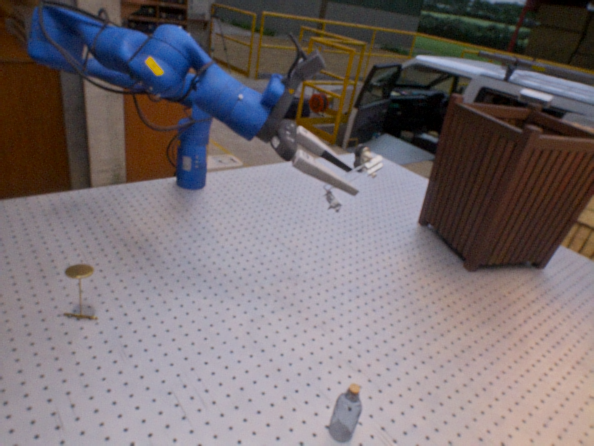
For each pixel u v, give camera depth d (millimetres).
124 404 618
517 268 1163
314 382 708
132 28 7076
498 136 992
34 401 599
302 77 624
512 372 804
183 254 971
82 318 751
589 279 1173
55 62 765
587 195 1057
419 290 995
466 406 715
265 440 604
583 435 700
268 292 899
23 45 2427
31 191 2629
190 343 740
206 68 623
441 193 1206
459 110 1118
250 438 603
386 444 628
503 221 1034
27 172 2564
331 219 1244
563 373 823
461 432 668
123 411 608
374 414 671
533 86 4368
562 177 1009
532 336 910
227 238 1061
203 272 924
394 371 758
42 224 986
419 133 6221
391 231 1238
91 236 975
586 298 1082
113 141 2471
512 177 955
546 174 982
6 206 1029
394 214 1344
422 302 955
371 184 1540
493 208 1011
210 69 624
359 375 737
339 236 1162
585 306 1048
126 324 755
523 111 1214
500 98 5102
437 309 941
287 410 653
